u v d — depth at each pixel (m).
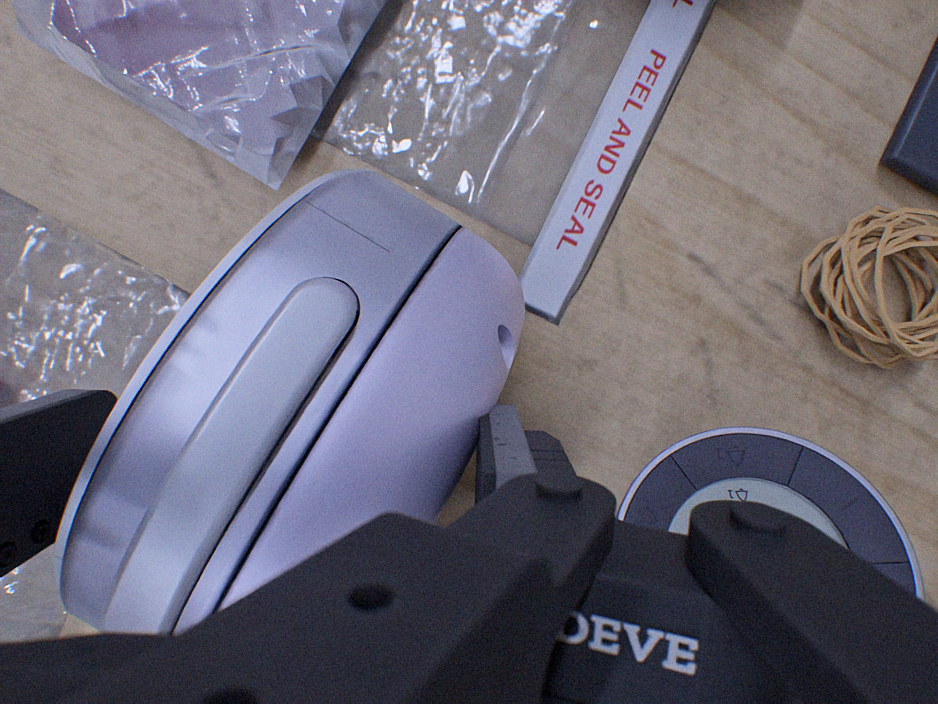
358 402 0.076
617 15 0.196
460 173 0.194
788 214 0.206
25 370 0.185
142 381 0.074
